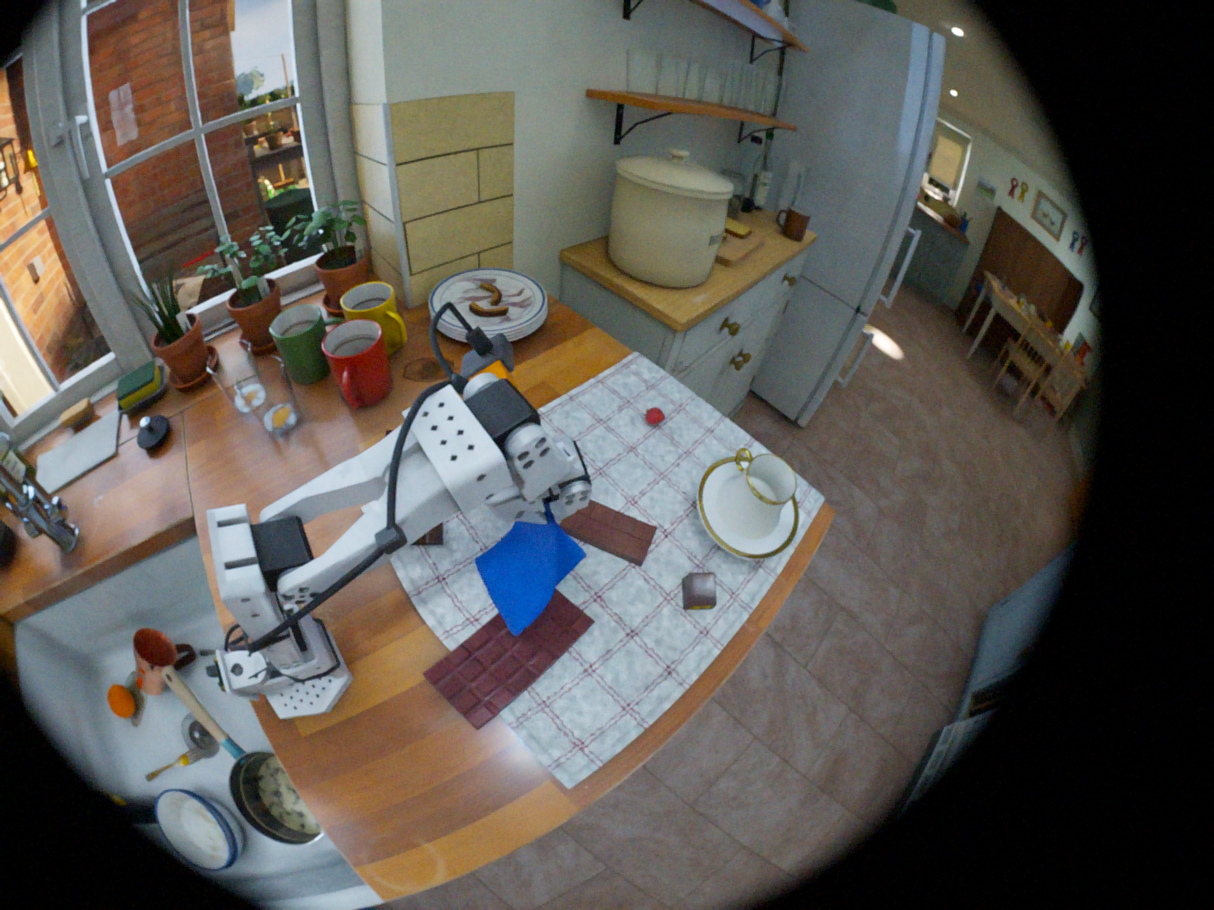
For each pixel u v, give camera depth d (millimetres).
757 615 326
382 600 356
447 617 343
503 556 374
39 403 446
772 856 321
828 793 438
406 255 665
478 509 437
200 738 331
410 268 686
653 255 738
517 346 652
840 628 910
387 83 475
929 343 2203
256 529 167
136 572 368
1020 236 1547
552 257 896
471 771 229
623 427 524
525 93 613
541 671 297
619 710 269
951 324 2491
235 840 165
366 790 202
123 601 363
